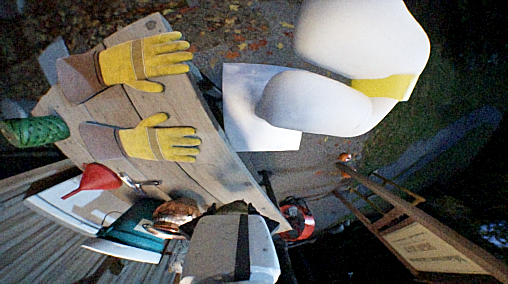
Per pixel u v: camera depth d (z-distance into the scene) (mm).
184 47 114
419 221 368
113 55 84
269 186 944
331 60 73
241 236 84
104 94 119
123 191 228
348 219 3602
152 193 246
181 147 191
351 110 90
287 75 81
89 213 389
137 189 221
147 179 223
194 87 164
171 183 238
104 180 167
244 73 307
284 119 101
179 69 128
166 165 213
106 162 178
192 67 247
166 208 181
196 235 80
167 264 812
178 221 169
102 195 560
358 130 113
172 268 126
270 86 89
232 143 412
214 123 203
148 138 164
